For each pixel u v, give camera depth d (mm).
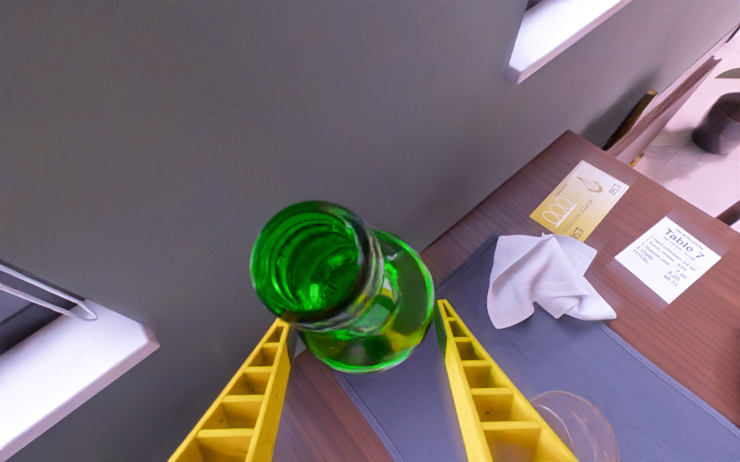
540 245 505
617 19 620
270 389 122
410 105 383
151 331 339
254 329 484
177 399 470
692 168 1459
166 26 190
